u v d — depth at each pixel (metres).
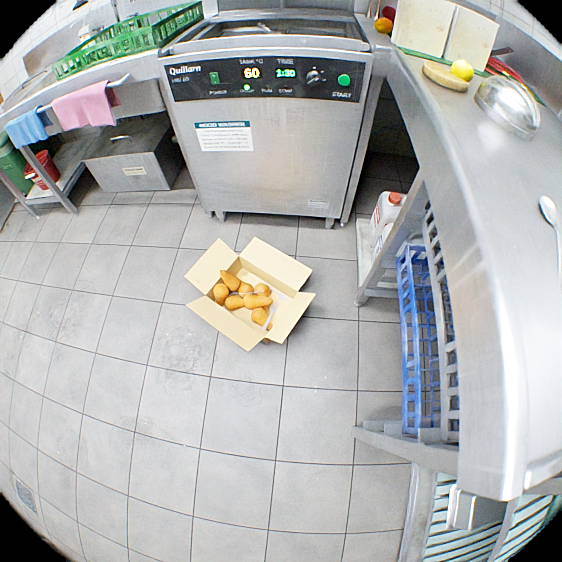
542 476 0.149
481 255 0.277
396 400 1.007
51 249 1.373
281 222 1.406
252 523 0.794
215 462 0.907
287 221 1.409
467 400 0.267
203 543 0.740
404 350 0.672
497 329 0.236
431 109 0.408
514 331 0.224
